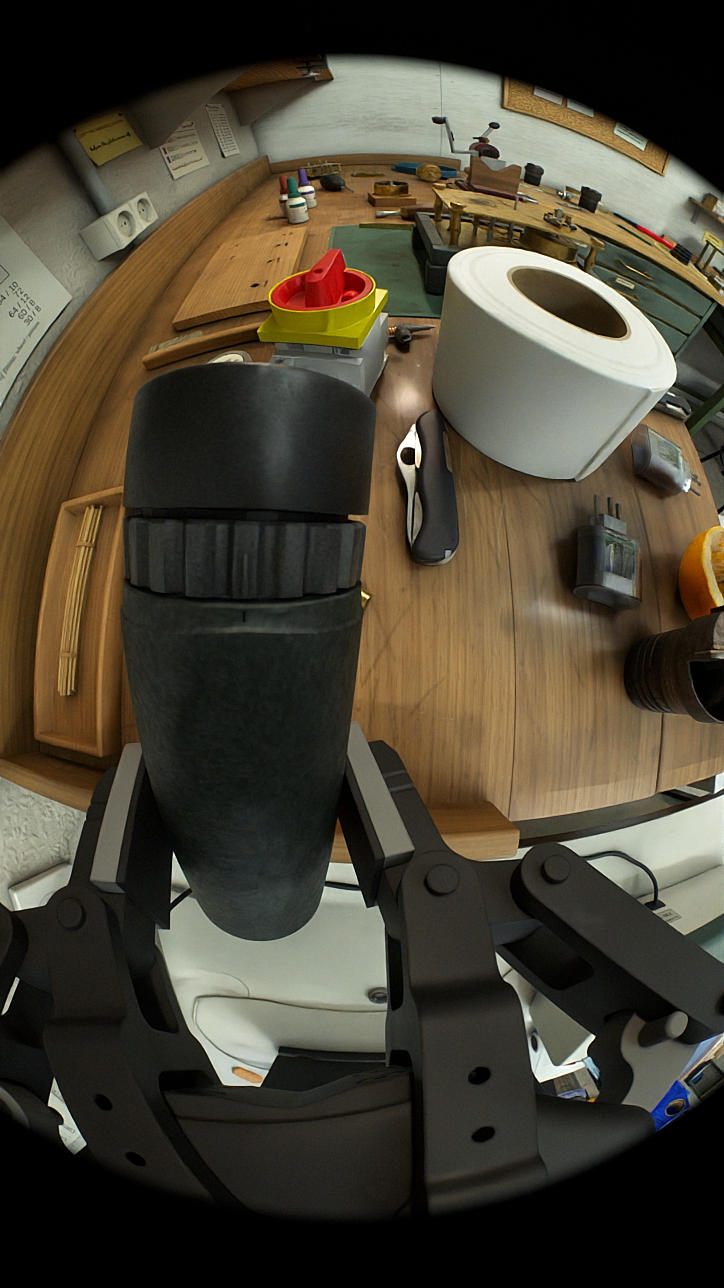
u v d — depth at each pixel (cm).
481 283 11.9
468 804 18.6
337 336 15.6
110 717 20.4
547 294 14.0
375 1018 30.5
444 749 19.7
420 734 20.0
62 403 20.6
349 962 32.3
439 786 19.5
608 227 25.7
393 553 21.4
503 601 20.5
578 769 18.8
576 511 20.7
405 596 21.0
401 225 26.3
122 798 5.5
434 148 28.0
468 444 21.9
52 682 21.9
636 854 30.6
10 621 19.4
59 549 22.2
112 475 24.3
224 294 24.9
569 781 18.7
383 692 20.4
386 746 7.8
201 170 19.9
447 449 20.6
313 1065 25.9
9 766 16.8
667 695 14.7
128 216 14.0
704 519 19.6
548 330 11.2
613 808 46.7
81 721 21.3
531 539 20.7
